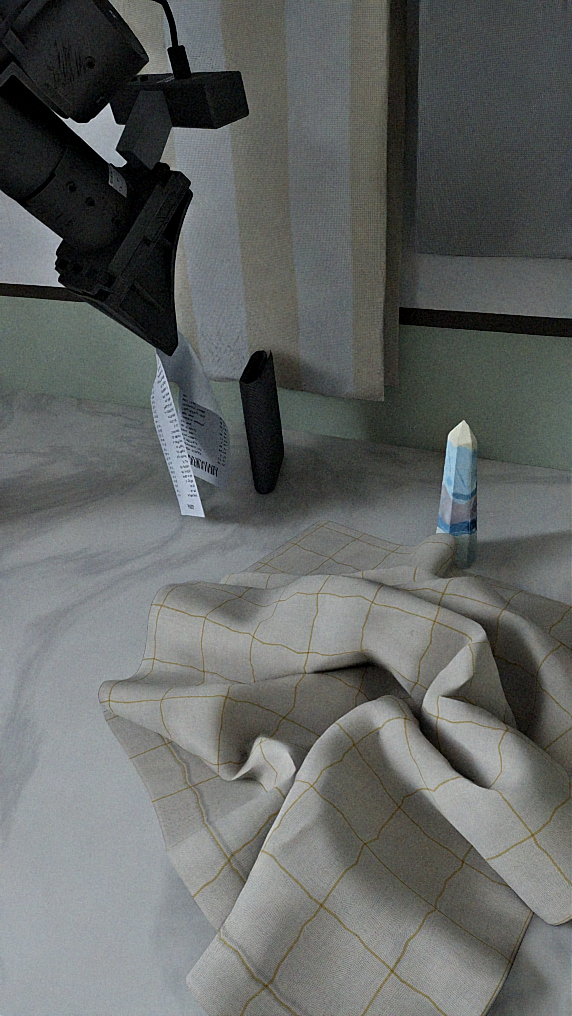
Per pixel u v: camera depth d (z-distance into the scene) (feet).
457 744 1.090
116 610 1.665
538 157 1.672
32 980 0.954
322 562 1.782
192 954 0.973
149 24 1.942
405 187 2.027
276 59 1.833
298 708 1.246
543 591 1.642
